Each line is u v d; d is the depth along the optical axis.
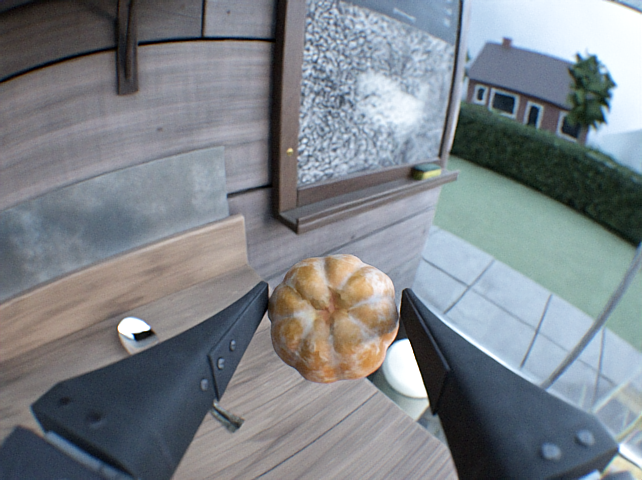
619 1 0.224
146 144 0.301
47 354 0.260
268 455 0.227
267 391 0.290
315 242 0.605
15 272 0.223
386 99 0.511
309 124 0.431
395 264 0.915
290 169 0.438
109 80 0.231
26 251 0.229
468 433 0.052
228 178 0.405
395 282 0.983
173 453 0.051
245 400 0.277
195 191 0.371
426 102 0.600
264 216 0.486
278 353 0.132
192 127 0.332
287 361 0.131
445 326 0.097
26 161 0.198
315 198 0.503
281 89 0.361
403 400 0.860
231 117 0.361
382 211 0.720
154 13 0.221
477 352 0.078
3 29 0.099
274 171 0.438
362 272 0.134
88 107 0.229
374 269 0.140
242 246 0.454
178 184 0.349
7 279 0.215
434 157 0.736
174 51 0.264
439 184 0.690
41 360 0.249
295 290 0.131
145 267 0.353
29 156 0.199
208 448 0.224
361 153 0.540
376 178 0.591
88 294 0.304
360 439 0.248
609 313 0.541
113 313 0.342
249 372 0.308
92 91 0.223
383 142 0.567
